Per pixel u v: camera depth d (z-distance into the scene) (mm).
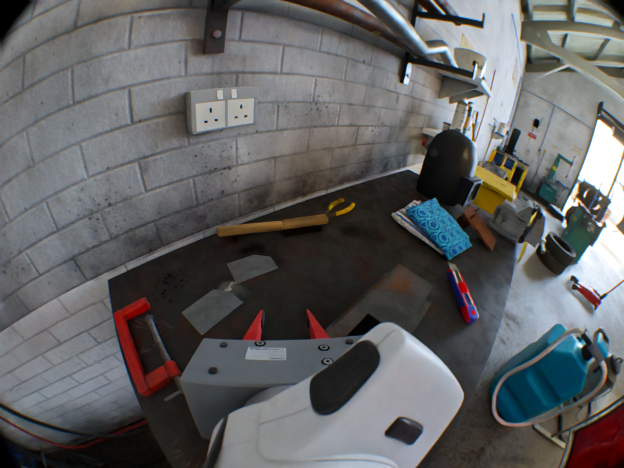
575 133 3358
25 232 189
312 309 419
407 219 660
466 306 430
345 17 359
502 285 522
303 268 498
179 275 430
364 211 718
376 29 424
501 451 671
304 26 393
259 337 223
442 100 1062
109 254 382
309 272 491
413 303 397
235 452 56
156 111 319
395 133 921
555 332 763
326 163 740
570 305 1632
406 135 995
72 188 258
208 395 105
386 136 887
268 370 124
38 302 244
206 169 471
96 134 252
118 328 285
